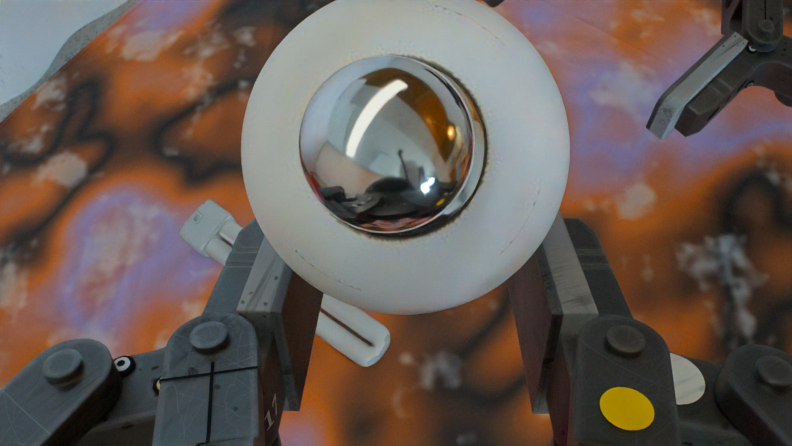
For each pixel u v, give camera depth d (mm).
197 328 74
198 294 489
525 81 63
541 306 86
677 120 176
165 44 623
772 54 169
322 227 65
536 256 90
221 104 578
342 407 441
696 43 575
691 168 511
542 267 88
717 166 510
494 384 440
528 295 96
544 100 65
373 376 450
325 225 65
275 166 65
